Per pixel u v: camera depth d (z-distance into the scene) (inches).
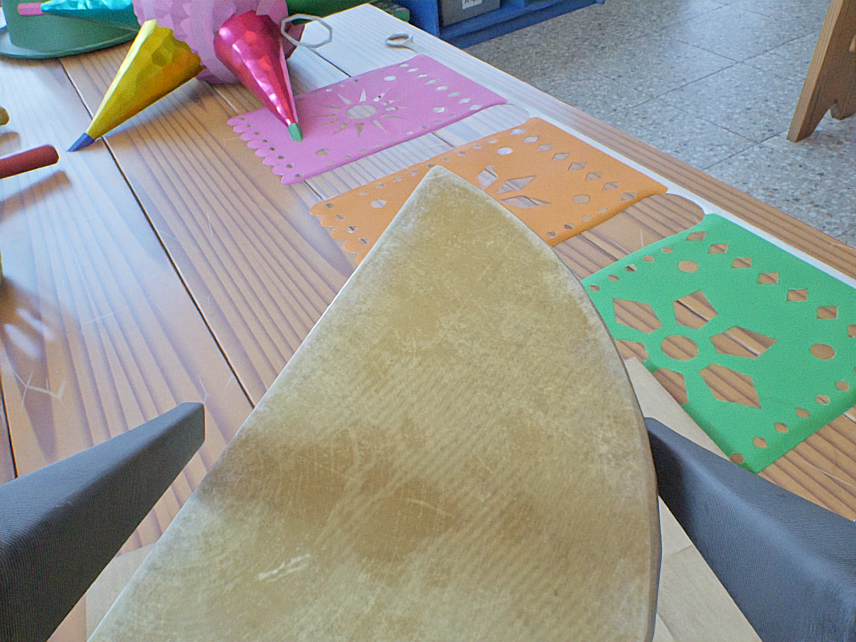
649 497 3.65
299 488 3.92
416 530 3.73
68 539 2.84
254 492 3.96
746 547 3.03
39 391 16.09
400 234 4.55
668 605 10.81
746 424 13.45
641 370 14.49
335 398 4.13
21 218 22.12
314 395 4.16
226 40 25.47
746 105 82.77
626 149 21.66
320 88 27.42
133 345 16.98
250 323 17.17
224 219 20.89
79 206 22.33
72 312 18.21
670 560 11.35
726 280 16.62
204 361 16.31
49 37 33.02
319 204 20.97
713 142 77.16
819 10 102.25
